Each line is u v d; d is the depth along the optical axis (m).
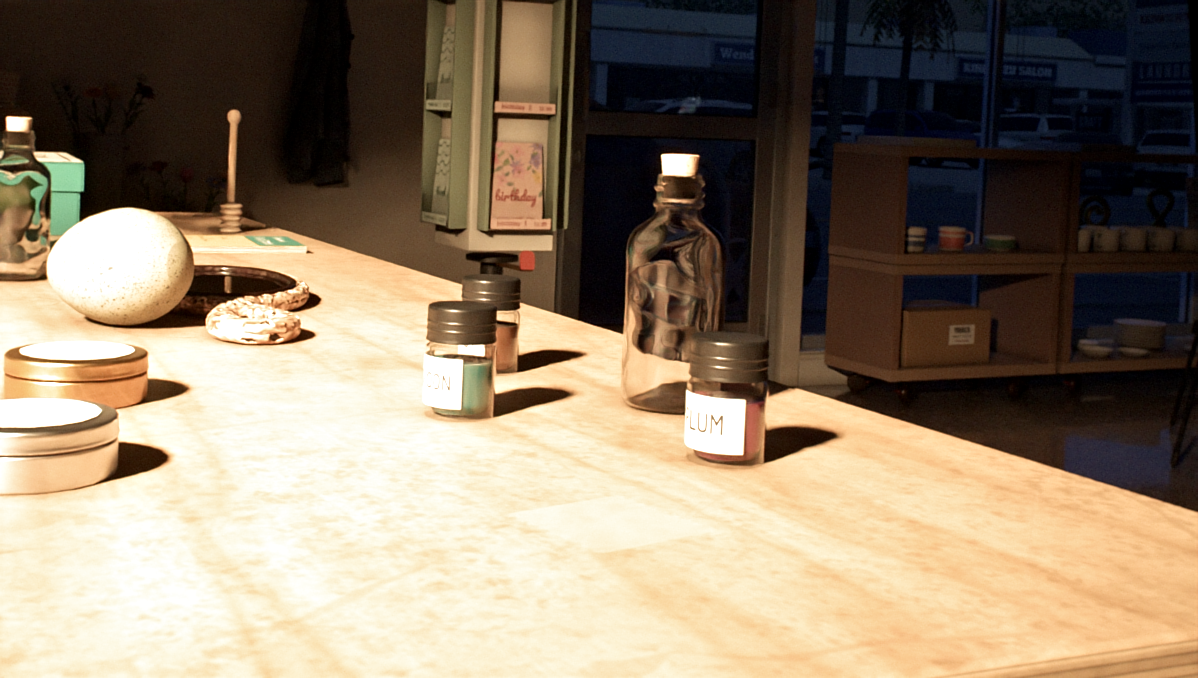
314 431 0.511
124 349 0.557
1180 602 0.361
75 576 0.346
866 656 0.314
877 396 5.363
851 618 0.338
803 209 5.471
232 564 0.359
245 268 0.915
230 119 1.304
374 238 4.757
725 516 0.421
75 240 0.719
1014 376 5.426
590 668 0.300
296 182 4.578
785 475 0.473
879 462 0.498
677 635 0.321
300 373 0.622
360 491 0.432
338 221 4.701
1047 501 0.454
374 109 4.731
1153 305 9.629
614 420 0.550
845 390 5.460
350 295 0.894
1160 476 4.275
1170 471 4.346
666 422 0.550
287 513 0.406
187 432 0.502
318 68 4.456
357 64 4.697
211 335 0.704
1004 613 0.346
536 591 0.347
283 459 0.468
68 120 4.330
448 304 0.543
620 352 0.713
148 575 0.349
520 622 0.326
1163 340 5.853
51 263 0.729
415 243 4.818
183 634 0.311
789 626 0.330
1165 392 5.713
